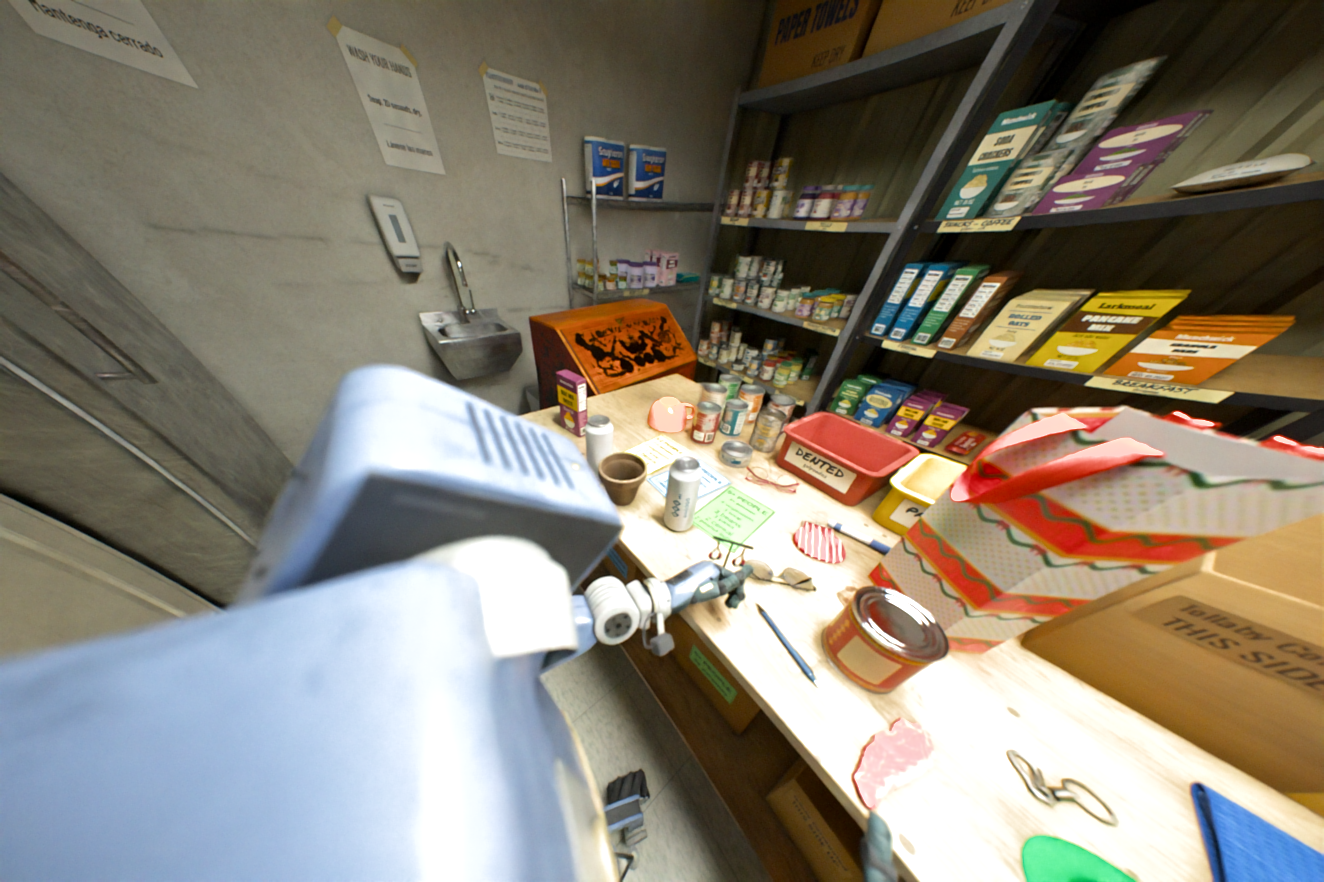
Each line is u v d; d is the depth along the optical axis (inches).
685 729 40.46
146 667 4.66
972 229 54.66
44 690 4.57
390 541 6.54
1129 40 56.61
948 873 16.17
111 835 3.62
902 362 80.38
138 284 54.13
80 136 48.59
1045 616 19.89
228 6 49.18
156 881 3.41
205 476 44.85
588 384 56.27
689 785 43.02
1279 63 52.20
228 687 4.39
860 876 28.27
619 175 71.59
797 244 89.06
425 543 6.95
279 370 64.37
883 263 62.54
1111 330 50.31
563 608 7.87
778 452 40.14
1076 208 49.55
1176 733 21.21
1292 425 45.85
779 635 22.59
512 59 62.35
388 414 6.69
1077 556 16.59
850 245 81.01
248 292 58.40
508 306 79.57
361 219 60.51
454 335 72.57
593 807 9.89
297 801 3.64
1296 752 19.31
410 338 72.03
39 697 4.51
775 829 35.34
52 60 46.67
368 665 4.51
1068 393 66.08
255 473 55.38
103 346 37.87
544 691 10.09
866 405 72.27
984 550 19.28
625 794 38.67
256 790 3.72
